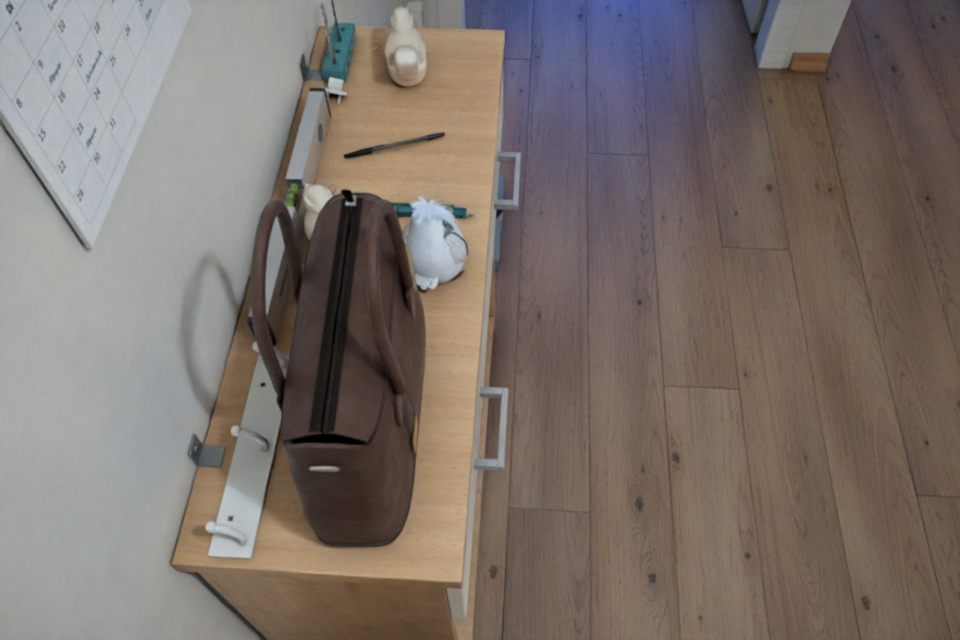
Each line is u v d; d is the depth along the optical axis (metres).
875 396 1.879
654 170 2.287
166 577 0.828
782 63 2.493
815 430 1.835
